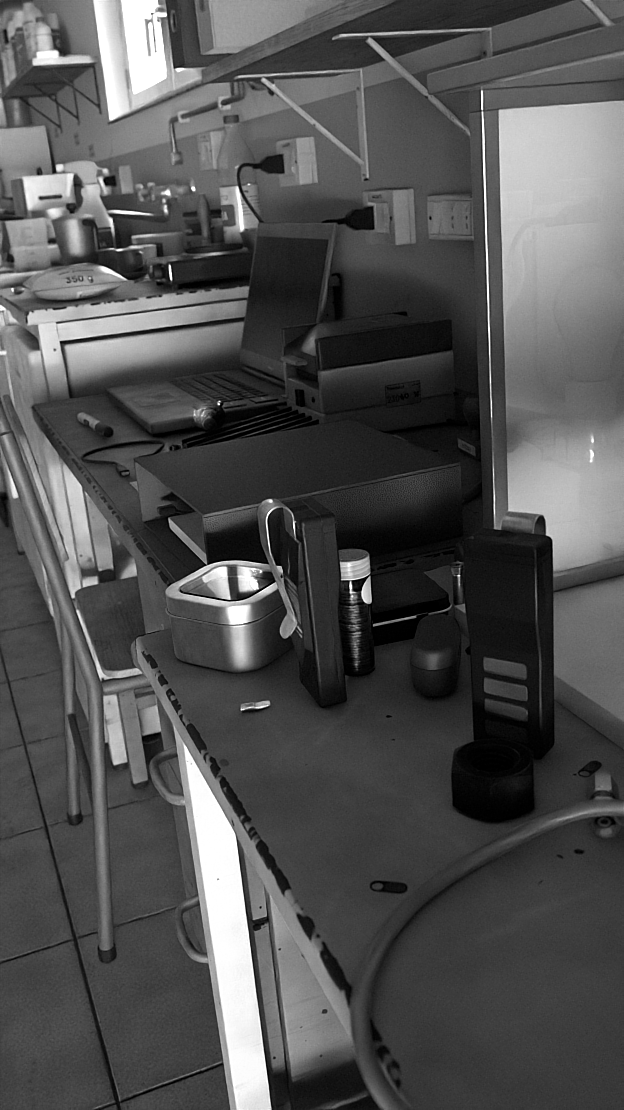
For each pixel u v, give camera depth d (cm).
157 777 112.6
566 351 71.7
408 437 125.7
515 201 67.2
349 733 63.2
